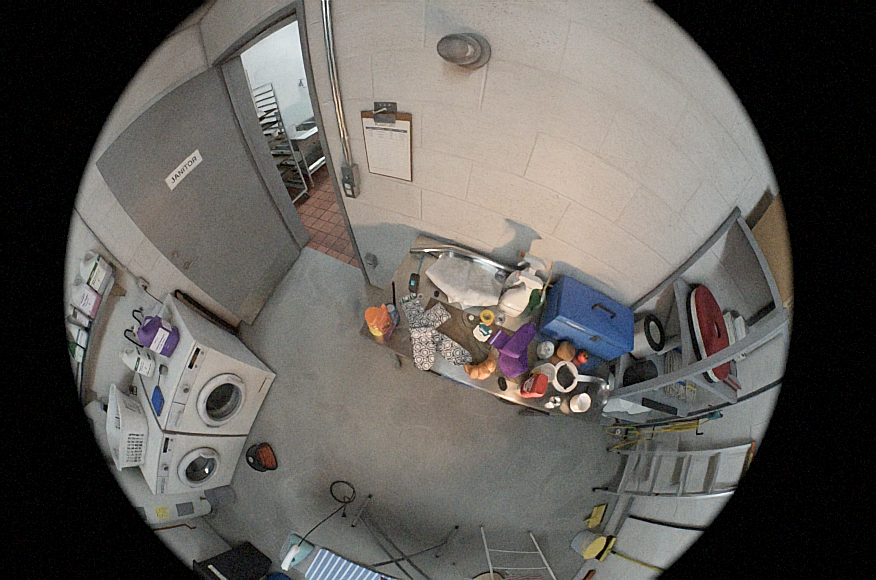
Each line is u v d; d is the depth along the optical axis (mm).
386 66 486
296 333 1794
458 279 1003
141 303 636
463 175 791
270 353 1679
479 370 807
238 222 1300
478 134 622
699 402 701
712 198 253
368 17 311
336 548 851
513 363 856
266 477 1108
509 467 1315
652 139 310
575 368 838
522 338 912
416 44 394
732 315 345
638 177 434
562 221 747
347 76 542
